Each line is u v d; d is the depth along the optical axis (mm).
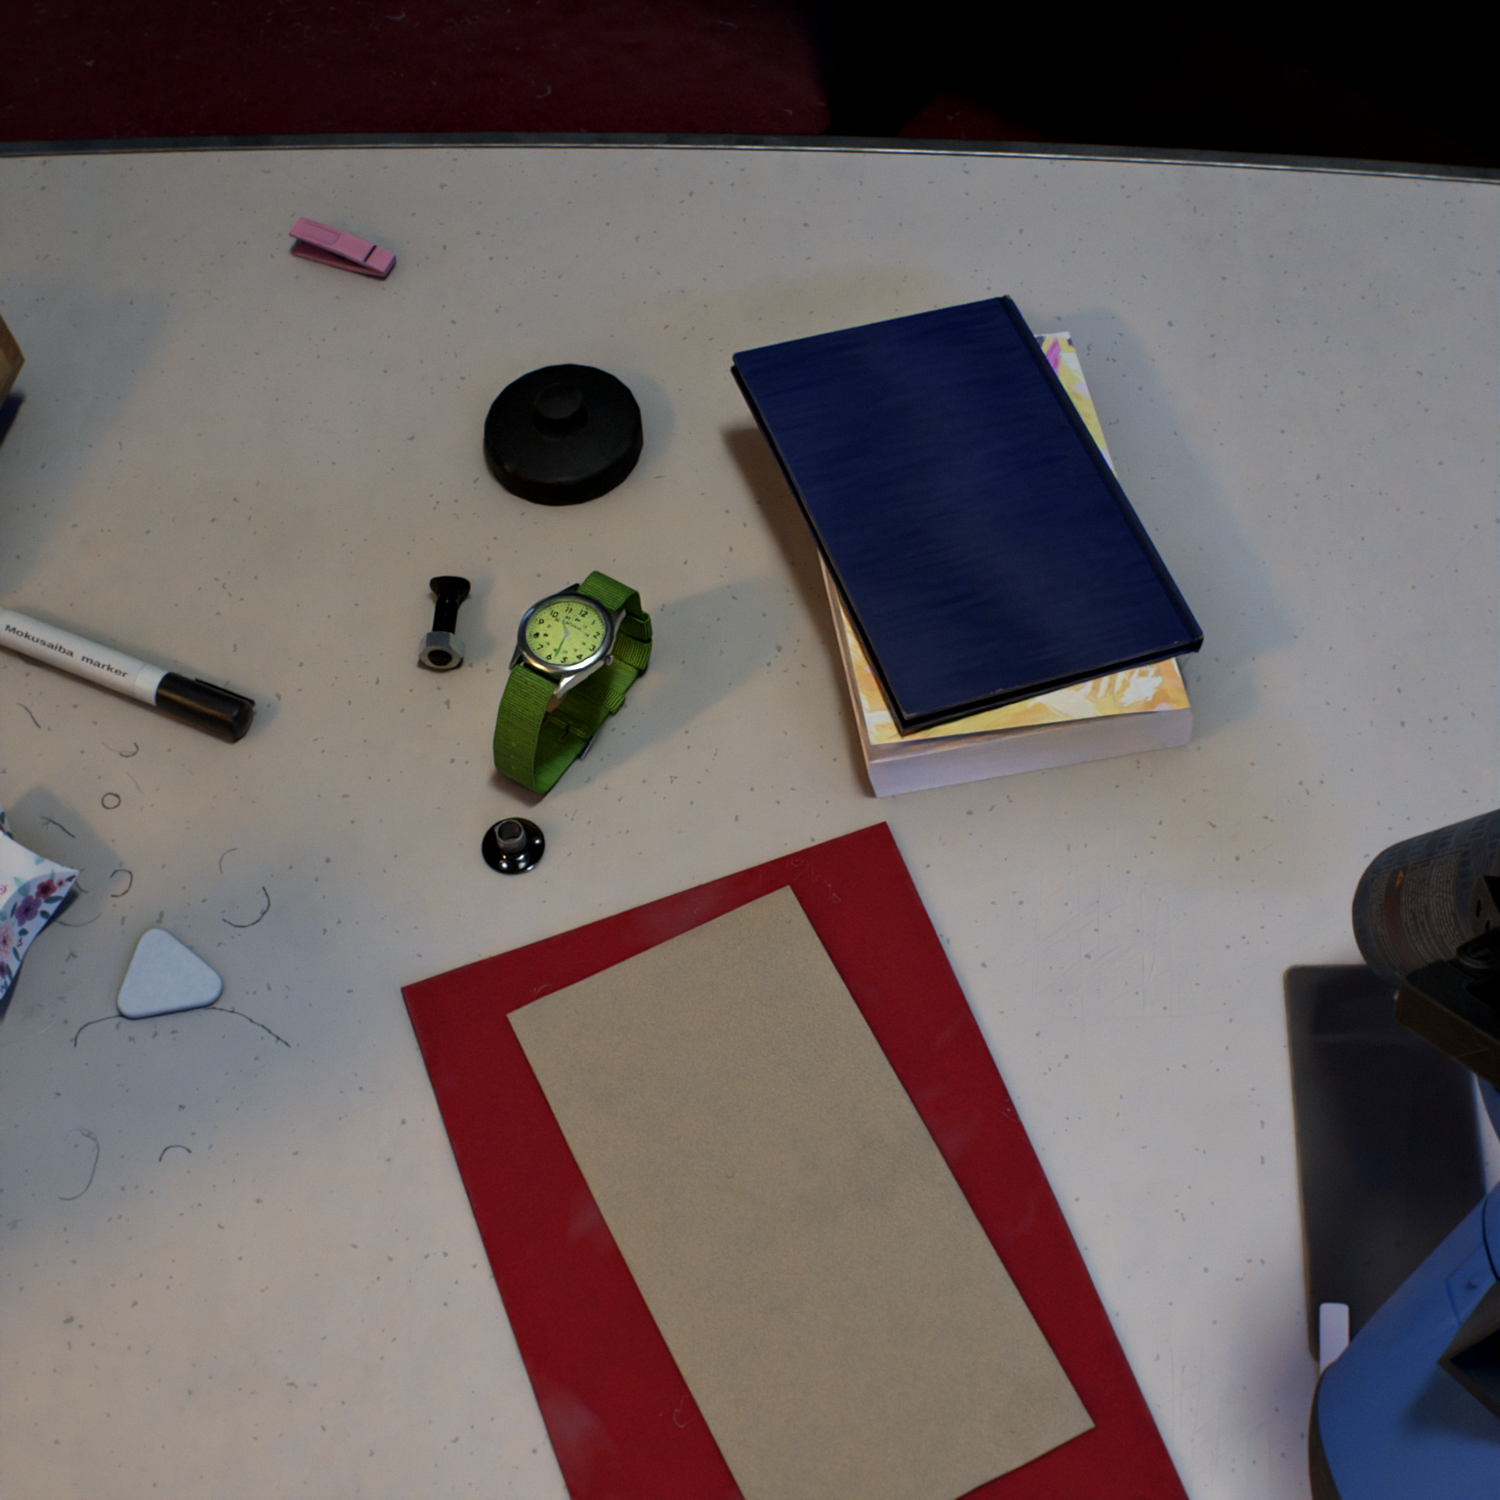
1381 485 987
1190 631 907
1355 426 1005
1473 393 1013
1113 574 917
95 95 2274
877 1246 816
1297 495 986
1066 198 1083
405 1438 790
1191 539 976
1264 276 1053
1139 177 1089
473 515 999
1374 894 766
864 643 899
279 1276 823
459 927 895
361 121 2227
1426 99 1675
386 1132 852
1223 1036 857
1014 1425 779
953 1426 780
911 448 943
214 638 972
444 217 1094
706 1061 856
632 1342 803
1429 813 902
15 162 1134
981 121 2187
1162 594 914
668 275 1067
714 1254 817
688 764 929
